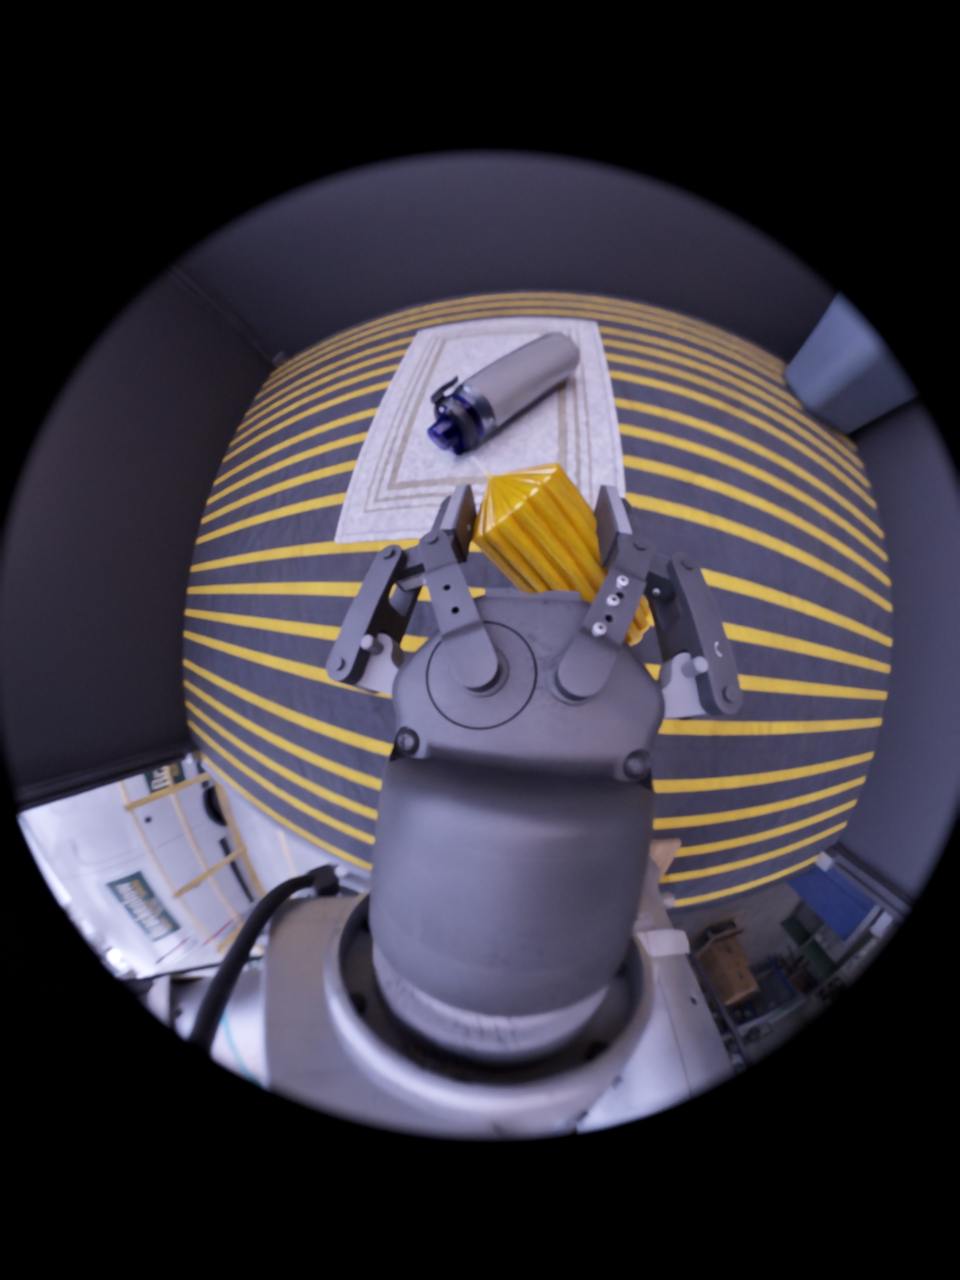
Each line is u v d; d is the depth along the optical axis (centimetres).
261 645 30.0
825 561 16.5
